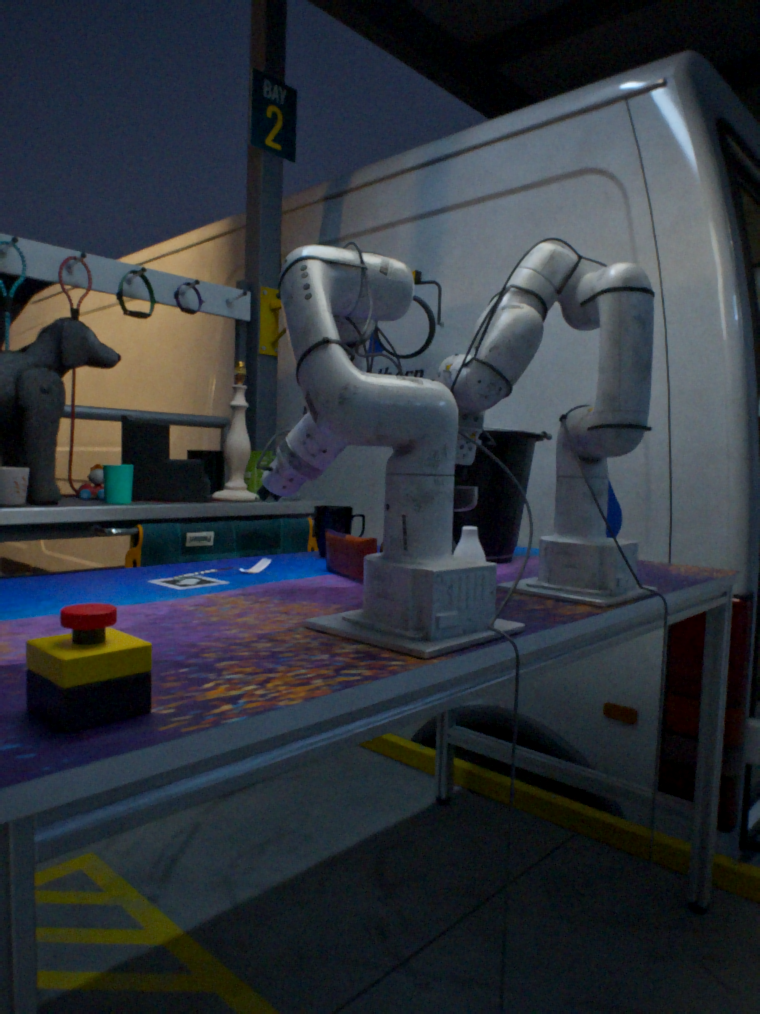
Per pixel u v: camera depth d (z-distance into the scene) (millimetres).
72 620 509
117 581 1104
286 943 1336
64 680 483
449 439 794
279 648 733
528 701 1978
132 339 3599
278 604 962
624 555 1007
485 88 3284
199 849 1657
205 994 1196
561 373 1920
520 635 821
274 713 550
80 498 1924
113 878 1525
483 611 796
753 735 1608
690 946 1350
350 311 876
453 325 2190
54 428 1652
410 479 787
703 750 1438
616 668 1799
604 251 1867
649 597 1095
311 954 1307
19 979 425
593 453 1042
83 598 962
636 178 1811
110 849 1641
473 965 1289
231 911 1428
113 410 2174
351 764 2164
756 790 2003
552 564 1091
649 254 1769
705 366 1650
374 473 2376
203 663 670
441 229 2261
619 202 1850
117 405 3639
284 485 1071
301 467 1050
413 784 2038
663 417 1707
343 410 738
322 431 766
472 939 1362
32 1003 432
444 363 1056
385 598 780
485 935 1375
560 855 1674
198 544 1793
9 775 419
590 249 1895
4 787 405
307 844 1695
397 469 795
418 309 1995
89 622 510
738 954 1328
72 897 1451
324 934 1366
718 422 1619
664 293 1733
